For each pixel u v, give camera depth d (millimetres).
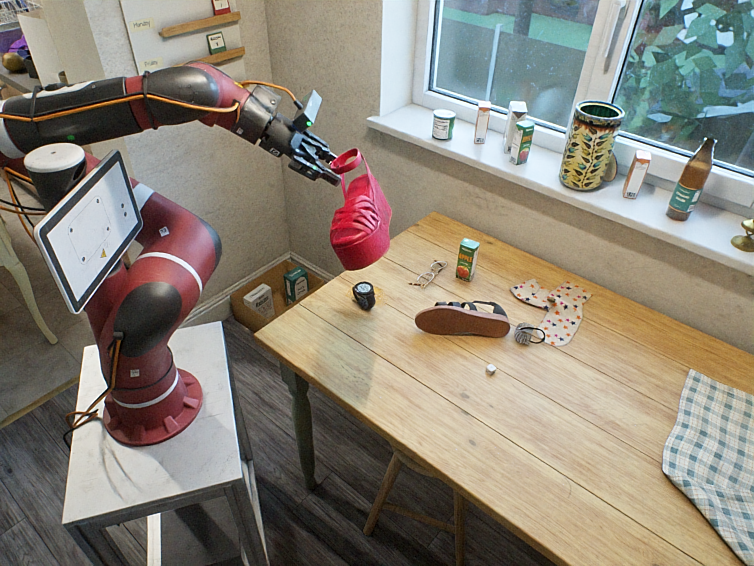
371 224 972
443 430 1148
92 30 1507
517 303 1464
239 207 2234
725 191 1361
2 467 1851
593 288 1521
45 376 2163
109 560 1102
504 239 1716
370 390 1225
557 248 1602
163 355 1032
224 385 1234
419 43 1763
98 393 1207
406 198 1914
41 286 2581
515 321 1410
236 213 2235
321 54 1840
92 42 1537
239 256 2359
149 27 1614
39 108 803
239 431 1651
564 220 1540
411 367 1280
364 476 1865
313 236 2418
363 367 1277
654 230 1340
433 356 1309
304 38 1855
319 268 2509
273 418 2039
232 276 2380
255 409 2068
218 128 1982
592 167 1399
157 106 830
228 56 1834
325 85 1901
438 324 1342
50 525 1703
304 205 2345
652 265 1431
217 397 1207
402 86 1826
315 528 1721
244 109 975
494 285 1520
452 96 1816
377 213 1026
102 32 1530
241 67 1929
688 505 1029
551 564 1652
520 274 1561
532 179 1504
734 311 1347
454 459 1095
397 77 1784
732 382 1268
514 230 1673
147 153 1805
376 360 1295
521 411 1190
